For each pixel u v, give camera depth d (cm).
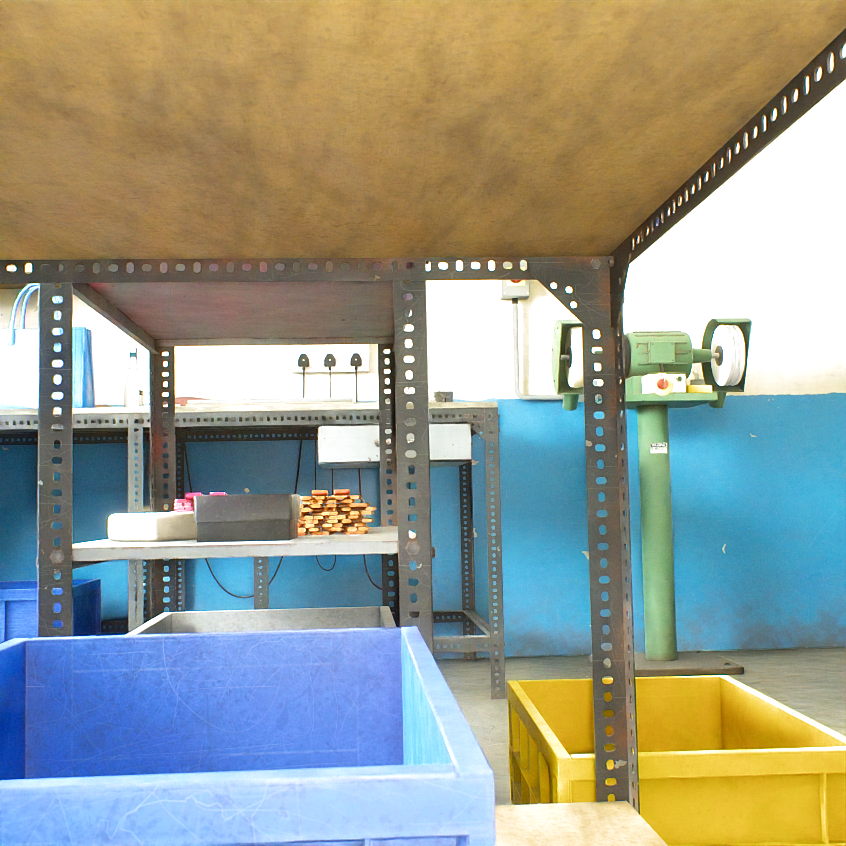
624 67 72.8
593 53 70.4
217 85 74.5
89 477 375.0
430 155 90.5
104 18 63.9
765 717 174.1
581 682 197.3
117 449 376.3
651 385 341.3
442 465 338.3
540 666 358.9
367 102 78.2
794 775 140.9
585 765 138.8
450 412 306.6
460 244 122.2
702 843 139.9
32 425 298.6
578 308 129.4
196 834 50.4
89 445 375.8
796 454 392.2
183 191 99.4
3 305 377.1
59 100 76.6
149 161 90.6
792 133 400.5
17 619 312.9
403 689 106.4
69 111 78.8
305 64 71.2
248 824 50.6
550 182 99.0
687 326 392.8
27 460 374.0
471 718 275.8
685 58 71.6
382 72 72.8
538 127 84.3
